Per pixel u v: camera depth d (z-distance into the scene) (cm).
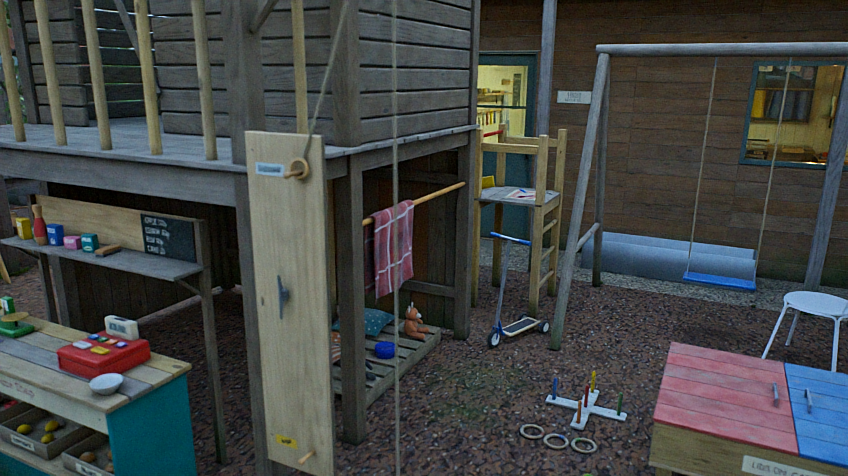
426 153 332.8
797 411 245.0
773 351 411.3
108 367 230.3
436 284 425.4
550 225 472.2
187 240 261.9
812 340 429.2
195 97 296.5
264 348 222.8
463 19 353.9
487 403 342.6
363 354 294.6
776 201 542.7
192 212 475.4
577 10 579.0
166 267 257.9
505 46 618.2
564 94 603.0
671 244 575.4
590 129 411.8
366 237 294.9
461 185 387.2
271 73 272.5
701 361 287.1
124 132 313.8
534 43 604.5
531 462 290.9
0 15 254.1
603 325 451.0
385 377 352.0
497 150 442.2
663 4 545.2
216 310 471.2
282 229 205.0
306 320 210.1
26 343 262.4
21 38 342.0
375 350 372.4
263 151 200.5
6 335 267.1
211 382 275.3
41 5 241.0
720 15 527.6
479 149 447.3
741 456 227.7
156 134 229.7
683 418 239.2
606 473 283.5
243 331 433.8
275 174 200.5
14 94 263.2
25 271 550.6
